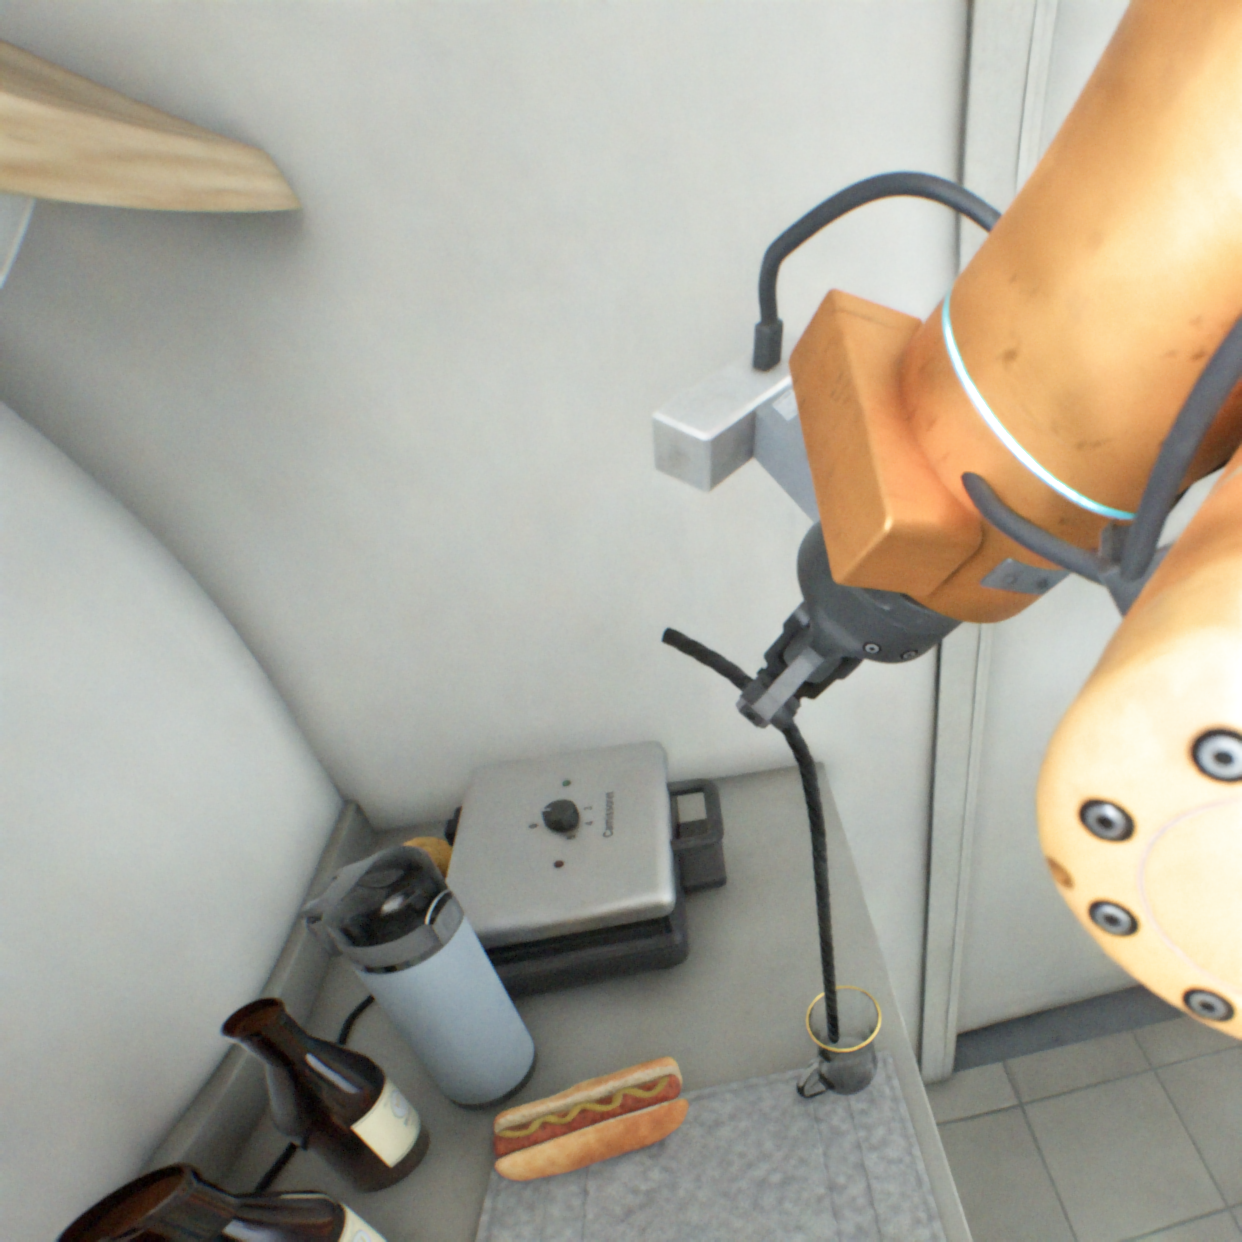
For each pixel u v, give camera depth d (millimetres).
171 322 617
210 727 690
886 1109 658
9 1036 535
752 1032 720
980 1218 1428
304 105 571
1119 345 191
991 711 1157
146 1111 594
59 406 641
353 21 559
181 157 483
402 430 675
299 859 782
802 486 314
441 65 567
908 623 312
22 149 393
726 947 794
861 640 326
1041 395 210
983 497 231
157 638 661
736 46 585
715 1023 727
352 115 573
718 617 866
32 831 554
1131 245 177
